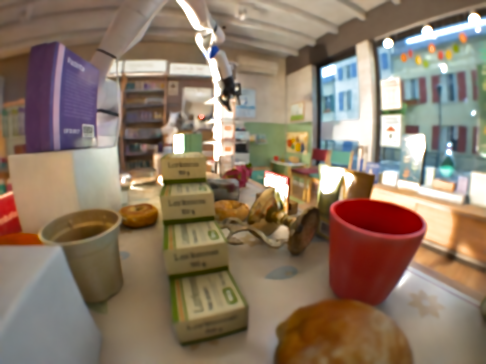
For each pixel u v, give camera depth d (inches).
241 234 13.01
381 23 69.39
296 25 102.26
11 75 73.69
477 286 26.27
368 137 90.69
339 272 6.41
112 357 3.52
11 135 37.41
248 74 148.03
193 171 9.97
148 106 119.75
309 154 140.20
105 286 5.79
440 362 2.55
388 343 2.60
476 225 34.23
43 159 7.19
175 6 80.08
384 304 5.76
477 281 27.79
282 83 160.53
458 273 33.86
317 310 4.18
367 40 80.14
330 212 7.14
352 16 82.74
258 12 90.69
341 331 3.18
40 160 7.13
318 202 12.58
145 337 4.62
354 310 3.67
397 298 5.87
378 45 79.05
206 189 8.83
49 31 66.87
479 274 29.69
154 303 6.29
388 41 69.43
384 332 2.87
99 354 3.45
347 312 3.65
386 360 2.27
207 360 4.15
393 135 79.47
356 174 10.03
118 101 15.90
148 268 8.52
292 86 153.20
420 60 59.25
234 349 4.63
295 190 140.86
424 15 48.30
